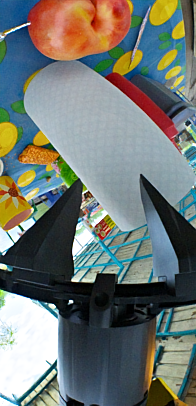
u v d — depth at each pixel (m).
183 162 0.134
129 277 3.390
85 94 0.120
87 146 0.133
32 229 0.078
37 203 3.098
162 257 0.076
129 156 0.124
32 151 0.260
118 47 0.137
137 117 0.126
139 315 0.069
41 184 0.485
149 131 0.126
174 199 0.124
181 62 0.236
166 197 0.124
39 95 0.131
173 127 0.204
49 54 0.071
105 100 0.121
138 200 0.132
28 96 0.140
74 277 5.157
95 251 6.251
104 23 0.051
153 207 0.082
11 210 0.249
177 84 0.373
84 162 0.144
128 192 0.133
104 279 0.067
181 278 0.054
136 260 3.963
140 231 5.755
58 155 0.358
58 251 0.087
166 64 0.229
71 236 0.106
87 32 0.054
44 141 0.283
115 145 0.124
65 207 0.093
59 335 0.052
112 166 0.131
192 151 15.496
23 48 0.075
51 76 0.120
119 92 0.133
